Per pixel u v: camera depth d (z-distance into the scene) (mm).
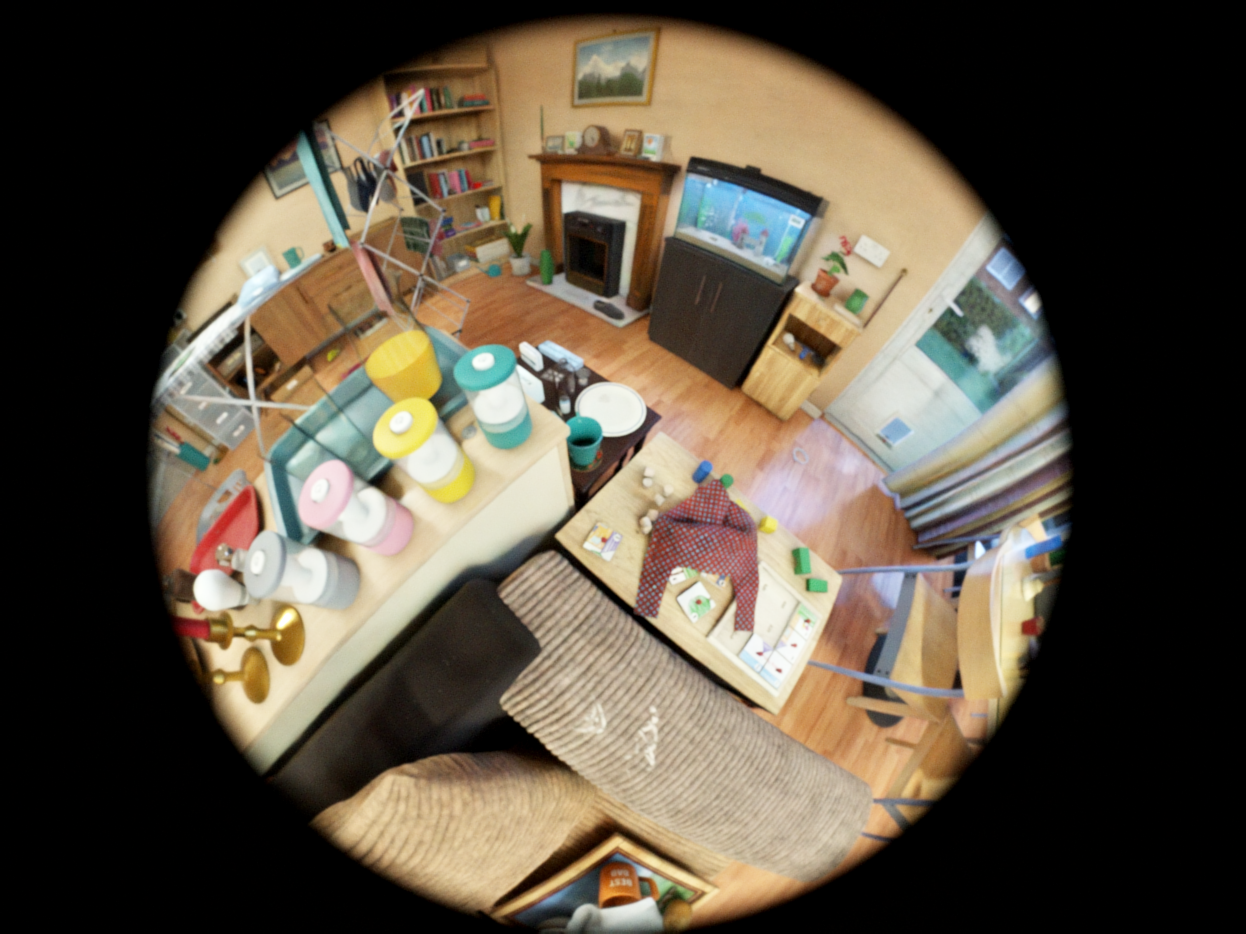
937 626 531
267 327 951
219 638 105
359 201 528
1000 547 340
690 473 695
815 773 258
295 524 266
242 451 1103
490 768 244
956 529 921
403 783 129
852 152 472
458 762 218
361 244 544
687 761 277
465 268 2052
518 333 1691
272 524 271
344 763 171
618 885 197
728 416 1465
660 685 341
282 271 978
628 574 568
